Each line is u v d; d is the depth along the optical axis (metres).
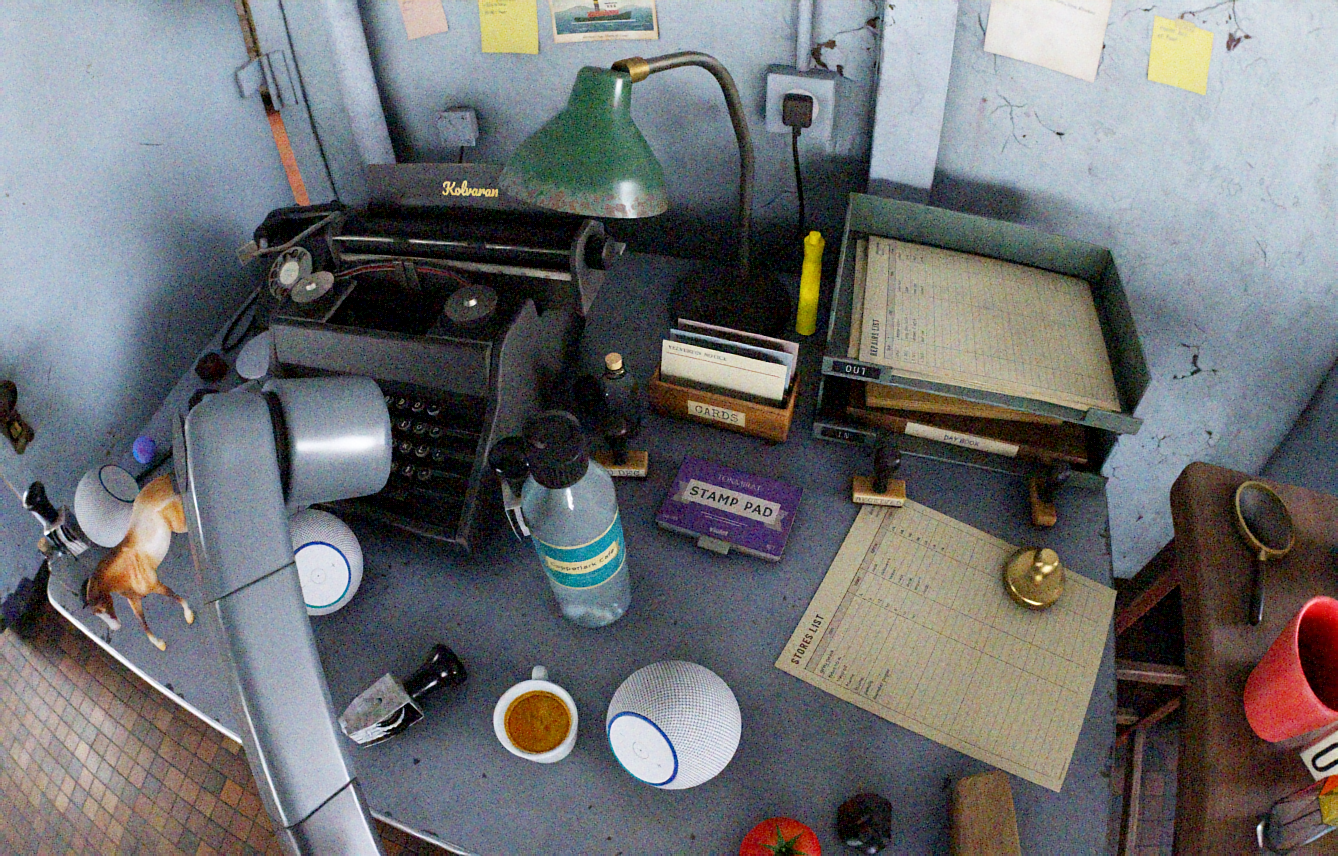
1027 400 0.621
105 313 0.794
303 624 0.350
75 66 0.603
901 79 0.710
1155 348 0.928
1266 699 0.370
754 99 0.865
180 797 1.097
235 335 0.903
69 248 0.698
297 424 0.373
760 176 0.952
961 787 0.447
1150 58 0.624
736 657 0.577
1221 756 0.383
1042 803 0.460
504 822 0.487
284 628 0.341
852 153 0.883
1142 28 0.601
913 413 0.709
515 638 0.596
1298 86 0.535
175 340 0.952
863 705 0.539
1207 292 0.820
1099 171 0.768
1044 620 0.571
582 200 0.511
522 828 0.484
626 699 0.478
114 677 1.272
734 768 0.513
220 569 0.323
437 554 0.655
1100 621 0.562
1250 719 0.391
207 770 1.149
